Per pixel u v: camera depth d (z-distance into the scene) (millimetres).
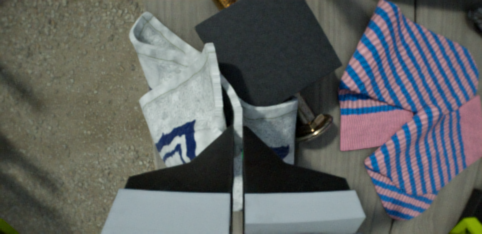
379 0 227
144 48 184
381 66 226
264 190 82
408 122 242
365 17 230
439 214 293
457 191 288
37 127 1039
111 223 65
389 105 247
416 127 236
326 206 73
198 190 81
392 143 243
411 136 239
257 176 88
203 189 81
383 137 254
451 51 240
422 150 256
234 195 240
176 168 91
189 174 88
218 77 142
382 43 217
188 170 90
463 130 264
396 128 254
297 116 219
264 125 183
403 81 239
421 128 236
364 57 220
